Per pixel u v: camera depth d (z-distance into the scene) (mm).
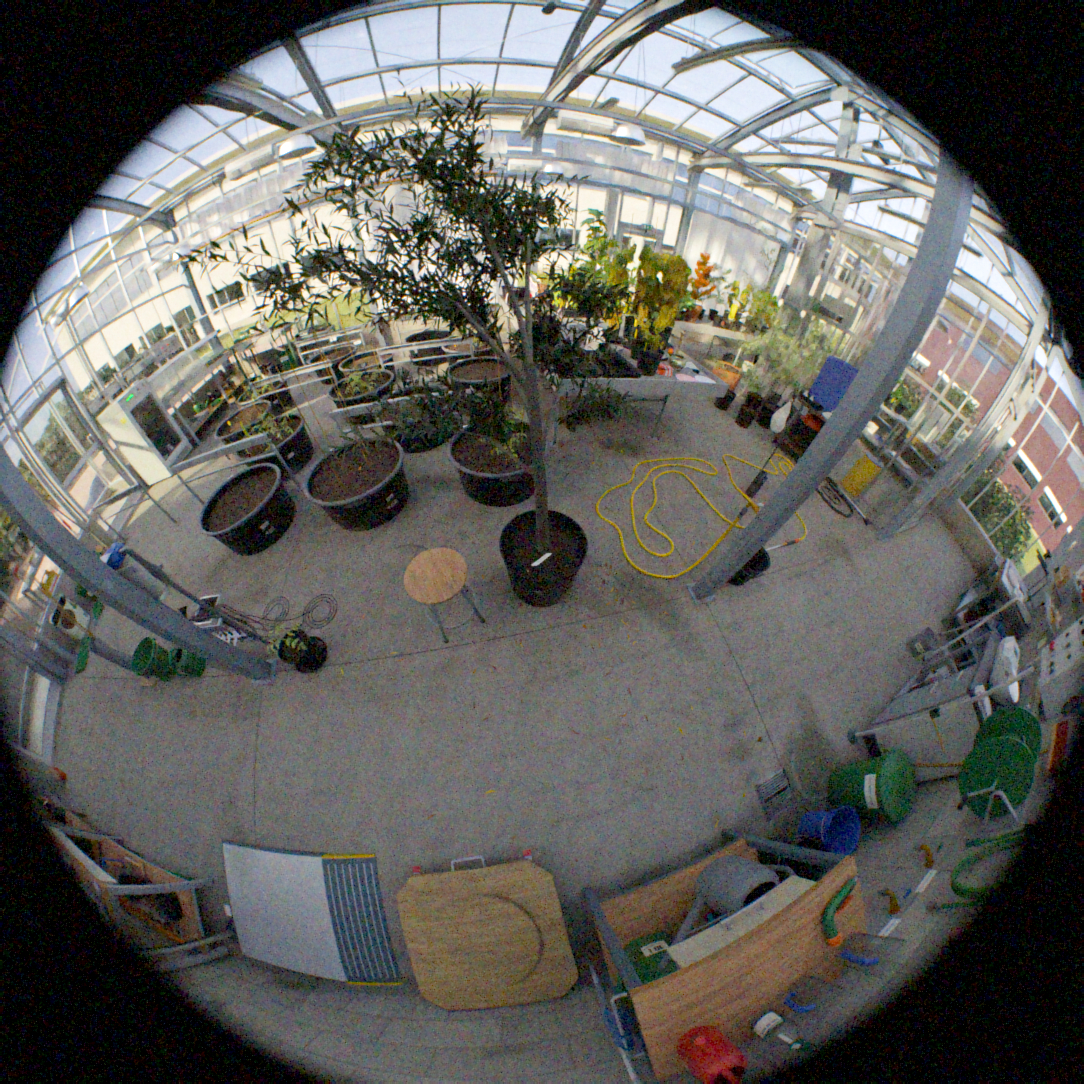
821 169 1214
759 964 304
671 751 1334
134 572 611
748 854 861
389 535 2083
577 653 1640
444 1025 390
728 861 809
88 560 438
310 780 1134
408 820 1099
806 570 2056
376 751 1271
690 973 332
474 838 1081
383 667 1529
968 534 2332
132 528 2010
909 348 485
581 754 1330
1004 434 1386
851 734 1284
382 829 1057
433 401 1039
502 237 772
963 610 1484
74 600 1180
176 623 844
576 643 1675
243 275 432
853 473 2677
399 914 823
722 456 2897
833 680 1517
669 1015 251
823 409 2533
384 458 2141
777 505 1163
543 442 1140
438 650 1611
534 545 1630
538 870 924
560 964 667
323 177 477
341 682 1455
